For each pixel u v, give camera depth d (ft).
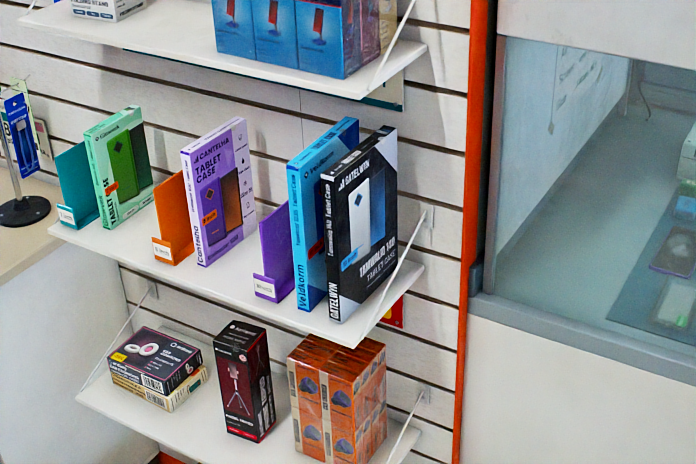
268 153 5.252
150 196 5.667
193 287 4.940
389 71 4.046
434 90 4.484
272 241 4.664
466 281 4.976
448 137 4.525
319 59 3.979
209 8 4.859
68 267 6.171
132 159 5.429
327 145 4.409
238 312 6.175
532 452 5.397
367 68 4.073
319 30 3.901
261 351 5.416
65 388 6.450
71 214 5.359
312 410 5.307
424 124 4.564
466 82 4.313
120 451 7.213
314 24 3.900
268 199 5.442
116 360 5.990
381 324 5.514
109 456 7.102
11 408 6.018
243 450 5.622
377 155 4.433
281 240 4.741
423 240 4.946
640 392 4.741
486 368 5.258
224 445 5.662
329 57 3.943
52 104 6.131
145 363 5.958
